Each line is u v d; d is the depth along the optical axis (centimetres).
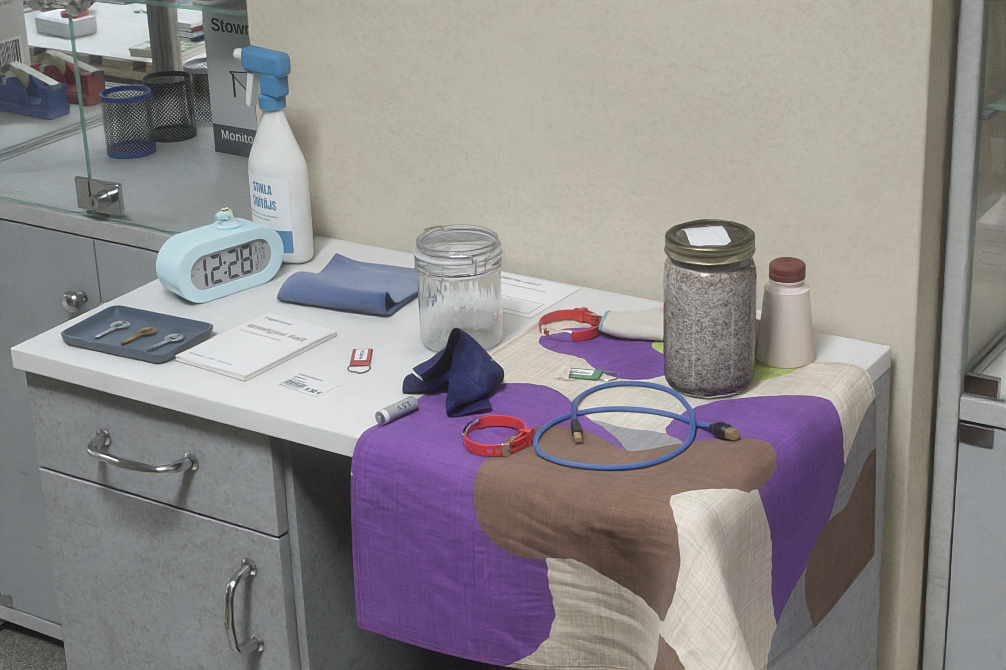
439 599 189.4
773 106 206.3
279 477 202.1
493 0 221.0
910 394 209.4
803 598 193.8
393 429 190.9
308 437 194.1
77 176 279.4
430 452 186.1
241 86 301.8
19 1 346.8
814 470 189.7
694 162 214.0
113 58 459.5
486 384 196.8
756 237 213.0
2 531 317.5
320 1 234.7
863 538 205.7
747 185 211.3
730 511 175.8
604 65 216.0
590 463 182.6
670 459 183.1
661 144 215.5
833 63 200.7
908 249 203.5
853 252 207.1
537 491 179.3
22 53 349.7
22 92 331.7
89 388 212.1
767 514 182.5
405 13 228.4
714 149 212.0
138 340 214.7
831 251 208.5
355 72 235.6
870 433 201.8
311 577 208.5
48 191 293.5
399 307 221.1
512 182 228.5
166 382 204.4
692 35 208.6
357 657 219.2
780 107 205.9
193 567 213.0
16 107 333.1
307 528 206.2
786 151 207.3
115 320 220.5
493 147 228.2
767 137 207.9
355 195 242.4
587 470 180.6
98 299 285.0
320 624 211.6
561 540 179.0
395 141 236.0
